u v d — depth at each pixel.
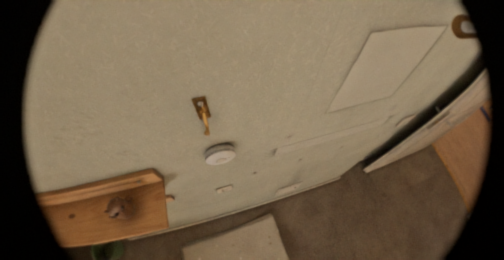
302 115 0.615
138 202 0.628
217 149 0.593
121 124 0.404
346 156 1.290
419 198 1.914
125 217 0.566
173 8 0.251
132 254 1.576
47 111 0.309
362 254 1.648
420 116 1.482
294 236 1.726
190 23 0.276
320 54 0.410
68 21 0.214
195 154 0.619
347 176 2.031
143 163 0.569
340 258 1.633
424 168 2.092
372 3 0.335
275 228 1.701
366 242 1.702
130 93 0.345
